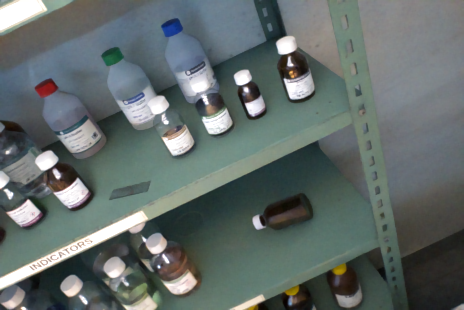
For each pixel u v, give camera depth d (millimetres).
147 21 857
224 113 671
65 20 816
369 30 1003
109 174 737
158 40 885
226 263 912
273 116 684
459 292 1500
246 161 629
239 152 640
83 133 789
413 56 1078
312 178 1020
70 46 845
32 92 877
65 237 637
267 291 825
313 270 826
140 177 691
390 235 821
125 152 778
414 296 1549
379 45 1033
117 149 799
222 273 895
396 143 1237
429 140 1266
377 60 1056
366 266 1151
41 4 440
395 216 1430
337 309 1086
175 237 1039
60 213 696
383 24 1003
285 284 827
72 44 844
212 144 687
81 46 851
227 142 675
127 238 1106
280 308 1149
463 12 1043
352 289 1014
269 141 633
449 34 1069
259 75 819
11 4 432
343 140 1176
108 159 782
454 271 1567
